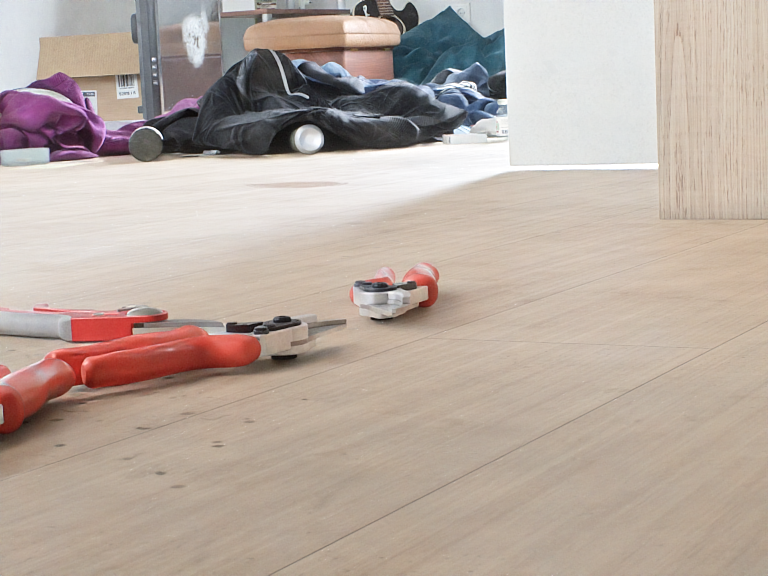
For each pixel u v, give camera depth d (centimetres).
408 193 247.2
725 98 183.7
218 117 401.0
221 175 315.8
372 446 80.7
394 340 112.3
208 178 308.0
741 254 152.2
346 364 103.8
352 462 77.6
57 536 67.1
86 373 96.3
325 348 110.3
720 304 122.0
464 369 100.3
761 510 66.2
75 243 192.1
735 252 154.0
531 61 285.9
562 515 66.8
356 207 225.6
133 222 217.6
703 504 67.5
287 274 152.6
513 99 288.4
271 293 139.7
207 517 69.0
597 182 252.3
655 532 63.8
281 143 413.1
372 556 62.3
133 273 159.0
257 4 695.0
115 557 63.7
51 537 67.0
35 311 121.4
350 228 195.3
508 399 90.6
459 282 141.3
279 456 79.5
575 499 69.2
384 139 392.0
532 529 65.0
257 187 275.5
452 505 69.1
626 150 279.5
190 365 101.3
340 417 87.9
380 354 107.0
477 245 170.2
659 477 72.2
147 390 98.1
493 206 217.2
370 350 108.7
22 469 79.2
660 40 186.2
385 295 119.7
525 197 229.7
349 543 64.2
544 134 286.4
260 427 86.3
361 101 413.0
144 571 61.7
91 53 557.7
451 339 111.6
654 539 62.9
